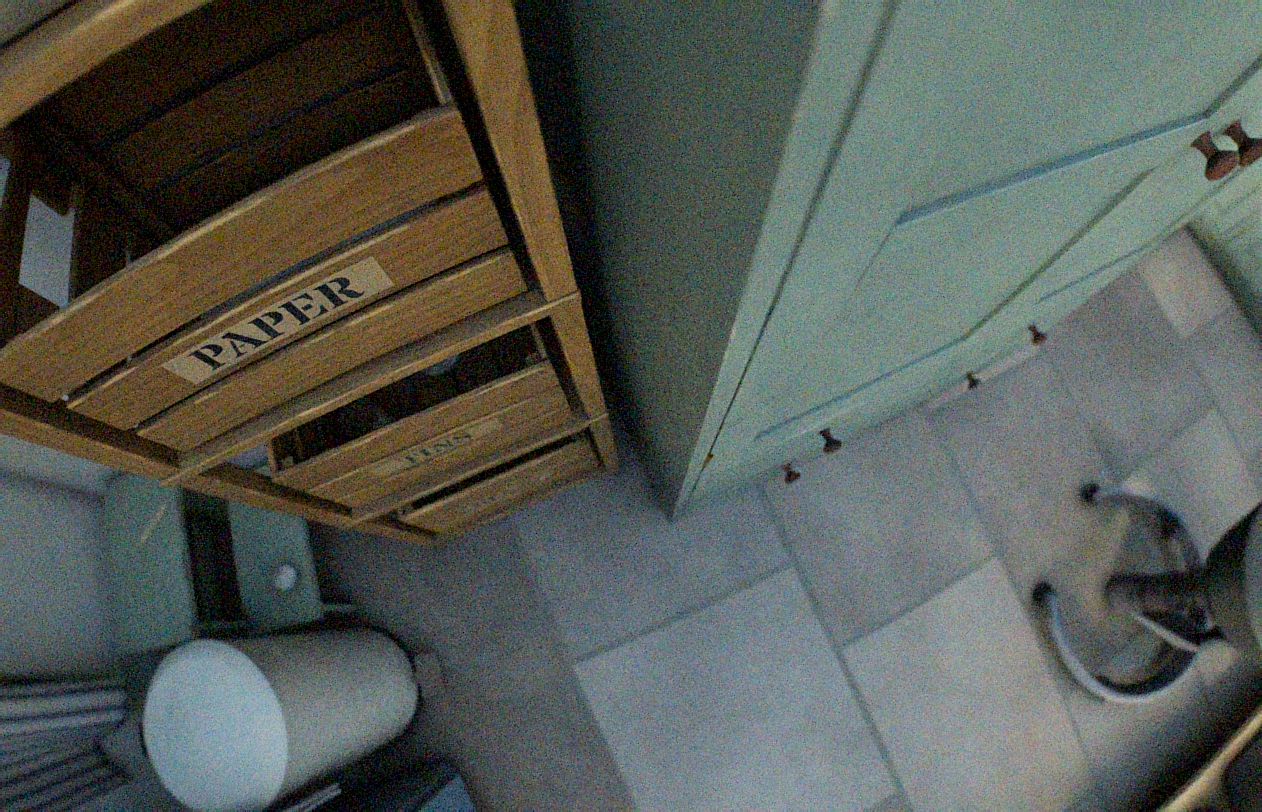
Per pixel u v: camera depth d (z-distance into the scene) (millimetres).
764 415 585
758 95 180
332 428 911
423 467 860
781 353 402
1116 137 305
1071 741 1185
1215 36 219
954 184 277
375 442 703
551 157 723
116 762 783
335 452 684
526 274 573
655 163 321
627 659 1289
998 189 292
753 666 1280
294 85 508
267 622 1104
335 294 422
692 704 1255
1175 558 1321
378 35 507
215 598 1206
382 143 320
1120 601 1224
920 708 1236
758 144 197
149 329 343
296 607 1116
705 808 1177
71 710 655
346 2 457
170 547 944
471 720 1241
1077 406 1469
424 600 1328
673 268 383
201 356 398
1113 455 1421
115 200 477
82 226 418
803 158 188
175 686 696
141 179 494
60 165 398
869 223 260
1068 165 300
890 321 491
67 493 944
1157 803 1108
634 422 1118
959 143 236
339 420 836
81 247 411
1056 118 248
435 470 896
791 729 1232
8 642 675
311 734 778
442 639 1300
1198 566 1222
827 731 1228
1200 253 1648
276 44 485
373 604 1323
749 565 1354
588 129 448
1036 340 970
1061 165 299
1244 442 1424
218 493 598
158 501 972
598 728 1240
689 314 394
